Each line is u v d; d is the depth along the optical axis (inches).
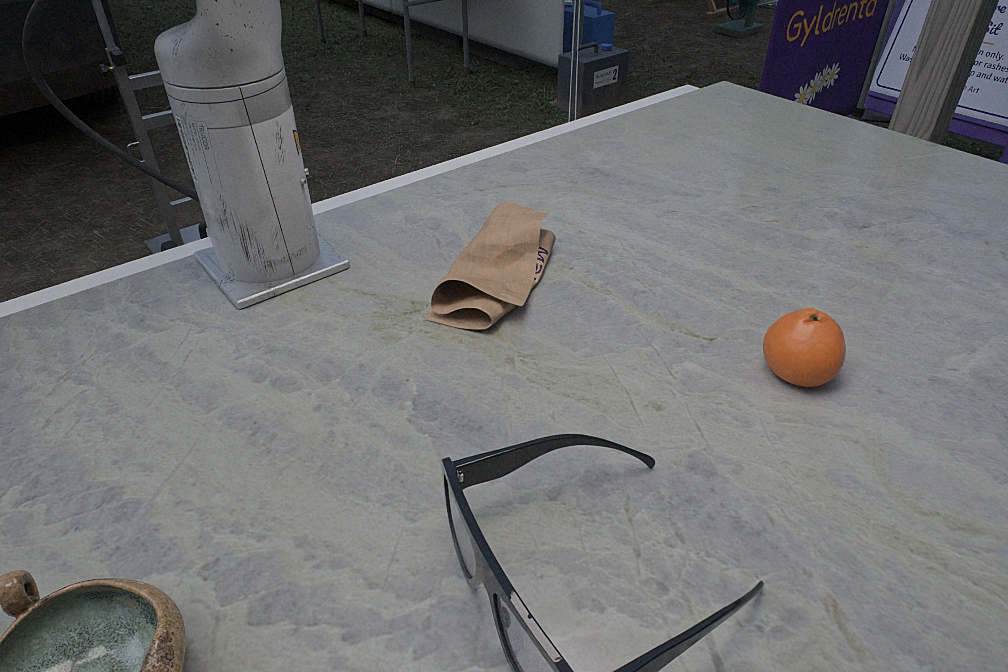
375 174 101.25
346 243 26.98
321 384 20.39
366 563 15.56
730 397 19.88
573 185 31.04
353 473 17.66
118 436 18.73
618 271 25.28
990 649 13.92
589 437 16.65
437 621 14.44
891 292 24.13
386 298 23.95
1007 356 21.31
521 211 25.47
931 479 17.44
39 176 101.10
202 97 20.17
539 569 15.42
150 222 89.76
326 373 20.78
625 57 119.36
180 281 24.85
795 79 65.30
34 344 21.96
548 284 24.61
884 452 18.17
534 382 20.43
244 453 18.22
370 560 15.62
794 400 19.77
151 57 149.19
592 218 28.54
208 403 19.76
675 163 32.91
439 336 22.22
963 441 18.47
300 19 174.54
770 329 20.27
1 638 12.72
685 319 22.91
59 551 15.84
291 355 21.47
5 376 20.73
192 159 21.76
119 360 21.31
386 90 131.27
